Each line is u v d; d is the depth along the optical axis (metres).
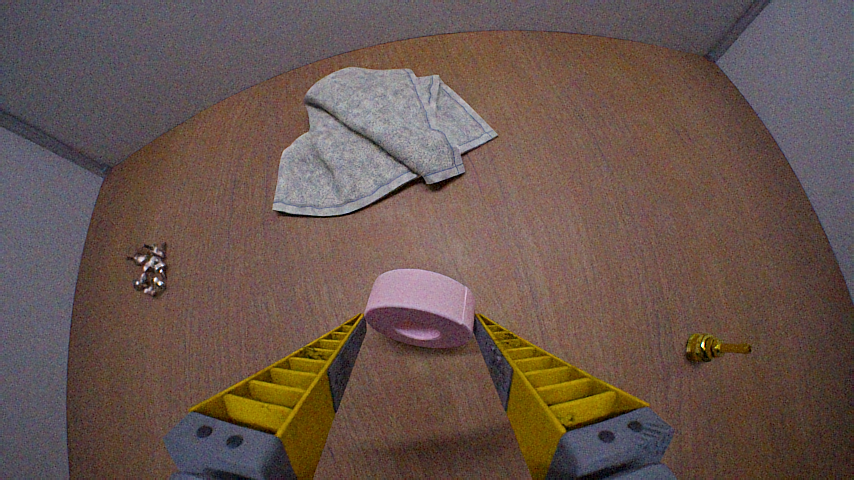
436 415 0.203
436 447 0.193
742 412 0.162
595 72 0.328
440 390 0.211
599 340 0.214
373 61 0.344
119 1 0.133
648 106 0.306
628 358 0.206
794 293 0.196
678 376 0.192
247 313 0.237
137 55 0.201
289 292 0.243
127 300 0.245
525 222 0.254
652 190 0.260
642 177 0.266
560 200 0.260
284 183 0.264
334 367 0.099
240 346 0.226
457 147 0.256
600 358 0.209
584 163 0.273
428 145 0.245
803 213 0.235
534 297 0.232
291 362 0.096
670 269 0.229
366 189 0.262
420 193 0.268
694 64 0.359
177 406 0.200
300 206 0.263
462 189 0.268
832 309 0.174
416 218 0.260
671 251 0.235
